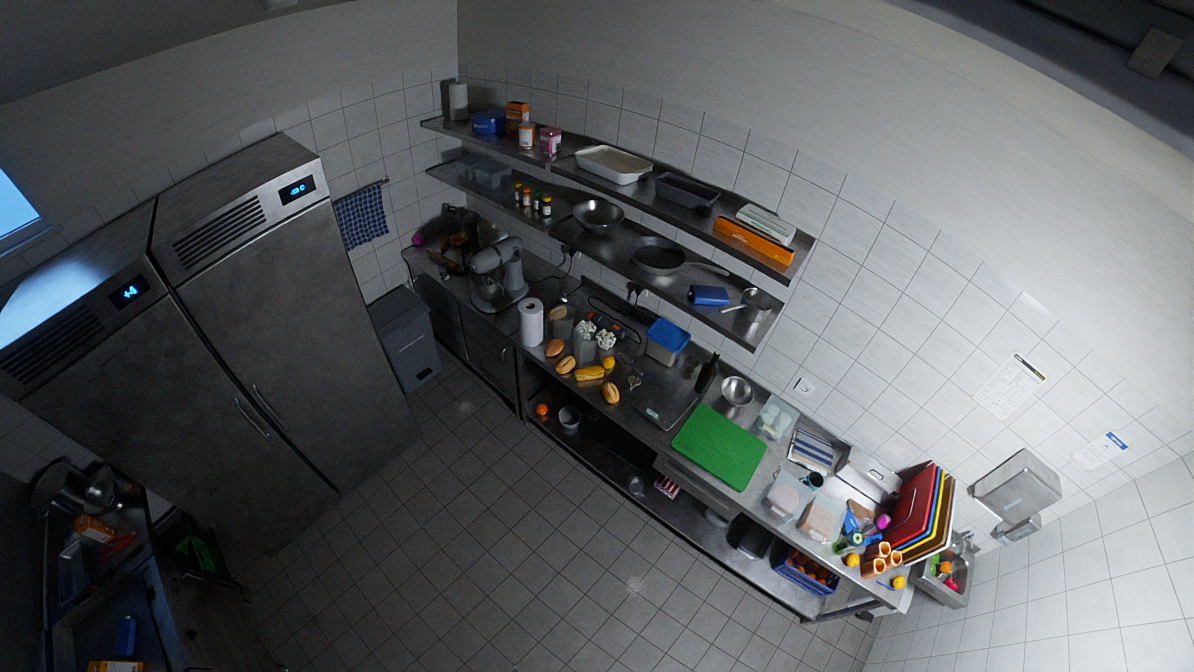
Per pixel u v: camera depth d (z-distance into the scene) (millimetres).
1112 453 690
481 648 1732
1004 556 1154
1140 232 455
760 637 1842
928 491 1279
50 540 738
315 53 1314
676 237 1818
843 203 1206
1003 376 999
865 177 1094
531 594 1991
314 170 1138
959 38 341
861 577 1306
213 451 1225
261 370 1331
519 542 2202
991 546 1270
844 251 1303
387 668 1542
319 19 1207
